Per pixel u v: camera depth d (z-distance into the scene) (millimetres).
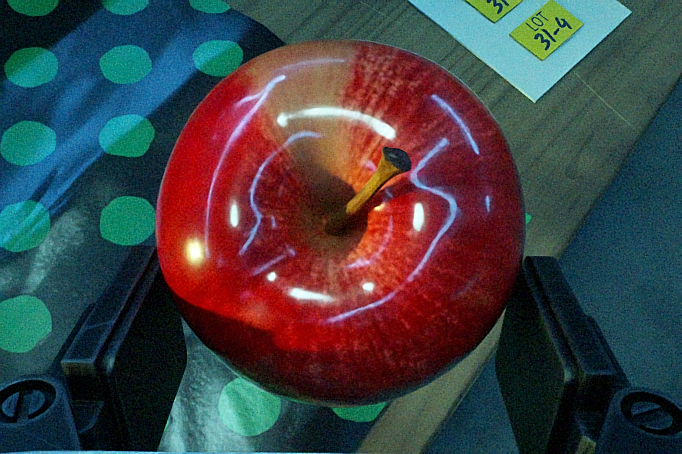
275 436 285
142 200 317
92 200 311
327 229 112
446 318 106
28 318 287
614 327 1322
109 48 347
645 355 1310
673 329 1342
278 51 107
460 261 103
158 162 326
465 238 103
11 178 310
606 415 93
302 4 380
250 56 355
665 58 411
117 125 329
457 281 104
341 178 105
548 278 118
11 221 300
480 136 106
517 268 114
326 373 105
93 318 102
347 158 102
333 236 113
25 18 345
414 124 101
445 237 102
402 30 384
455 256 103
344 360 104
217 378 291
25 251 296
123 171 319
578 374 98
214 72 347
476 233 104
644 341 1321
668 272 1392
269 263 101
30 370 279
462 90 108
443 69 111
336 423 292
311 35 372
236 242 99
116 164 319
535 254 342
